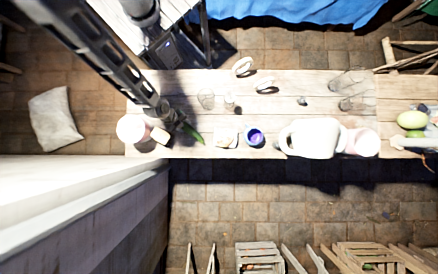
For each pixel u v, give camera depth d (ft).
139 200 3.102
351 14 4.055
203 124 2.414
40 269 1.339
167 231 4.816
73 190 1.671
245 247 4.547
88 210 1.594
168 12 2.297
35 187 1.506
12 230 1.039
